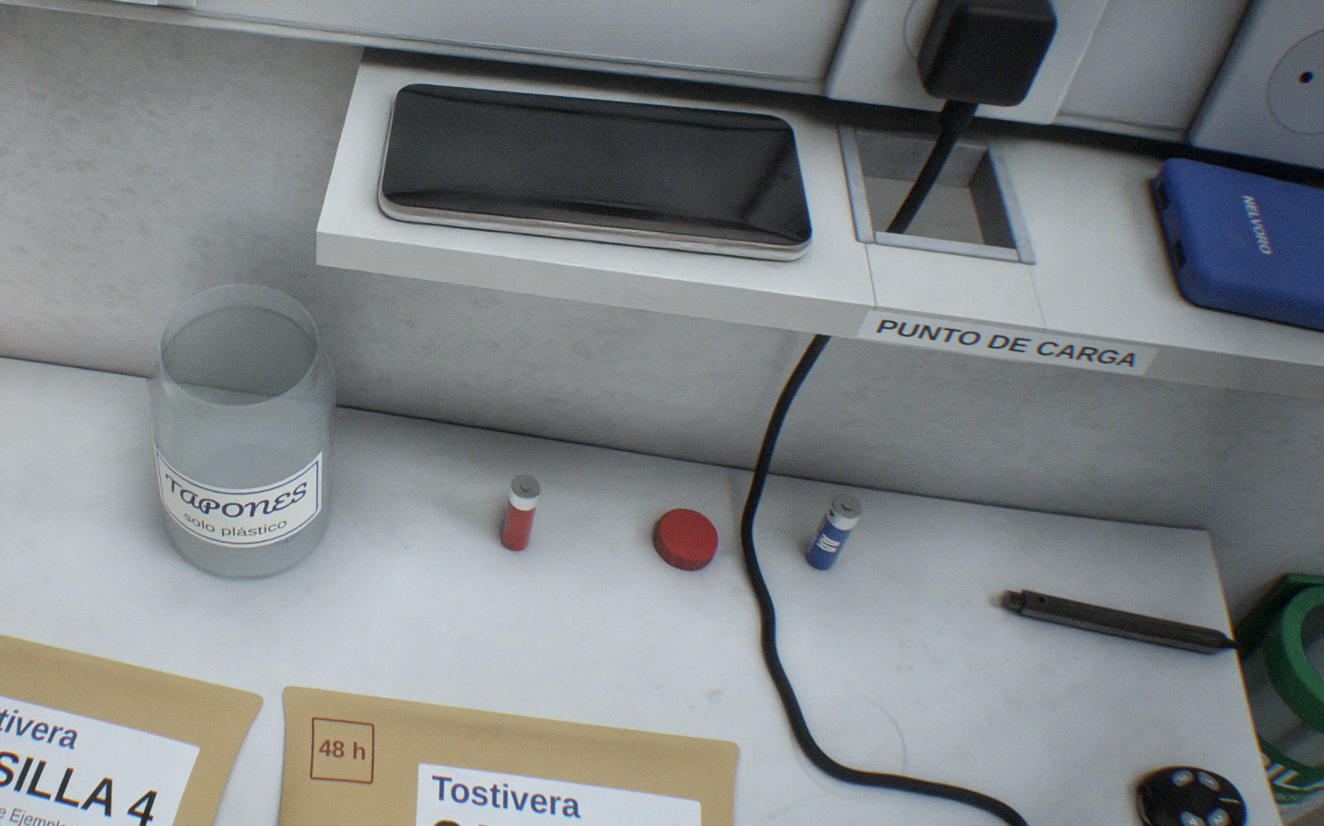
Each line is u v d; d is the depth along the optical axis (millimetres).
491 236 445
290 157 596
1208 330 415
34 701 589
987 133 487
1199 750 569
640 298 441
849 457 674
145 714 586
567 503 676
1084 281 431
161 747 574
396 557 652
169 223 643
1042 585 641
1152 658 607
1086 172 472
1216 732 575
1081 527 665
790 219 439
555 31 482
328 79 559
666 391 664
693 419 675
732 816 558
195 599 635
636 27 475
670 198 446
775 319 436
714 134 472
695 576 646
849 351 618
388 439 705
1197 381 419
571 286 443
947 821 555
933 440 652
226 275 664
